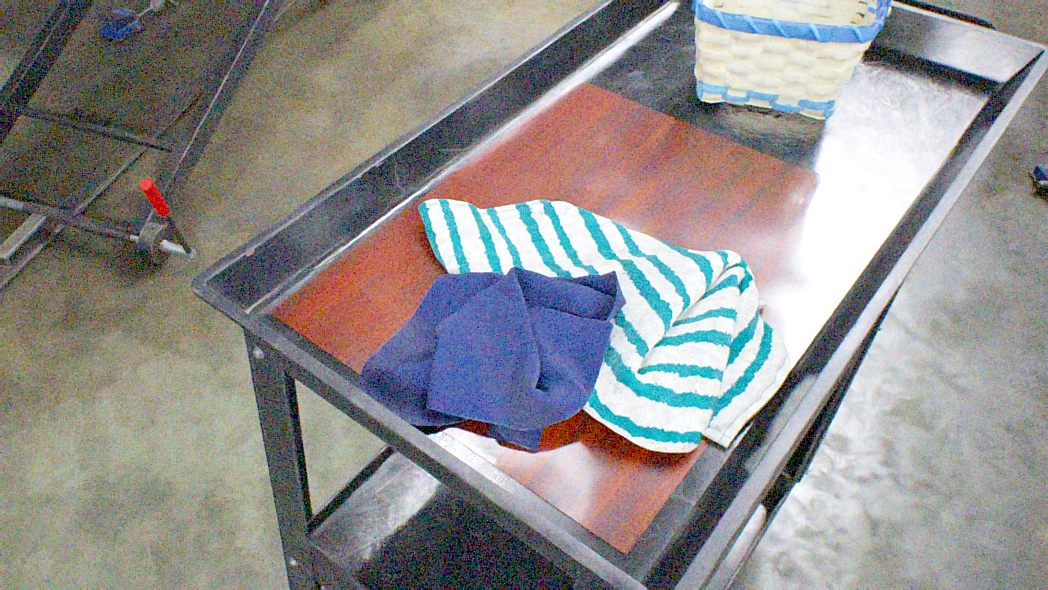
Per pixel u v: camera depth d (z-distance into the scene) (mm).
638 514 652
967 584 1565
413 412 714
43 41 2397
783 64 954
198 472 1712
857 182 933
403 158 904
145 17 2971
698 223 885
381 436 742
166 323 1988
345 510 1082
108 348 1935
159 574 1565
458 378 718
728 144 979
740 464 668
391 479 1114
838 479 1711
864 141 985
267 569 1571
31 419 1800
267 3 2373
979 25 1117
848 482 1707
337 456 1738
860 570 1580
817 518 1651
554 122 1008
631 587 565
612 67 1094
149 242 2060
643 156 963
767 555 1597
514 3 3060
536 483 670
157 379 1874
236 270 780
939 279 2102
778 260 847
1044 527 1645
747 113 1022
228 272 774
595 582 635
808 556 1597
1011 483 1710
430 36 2899
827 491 1692
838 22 1032
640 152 968
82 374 1883
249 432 1778
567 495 663
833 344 729
